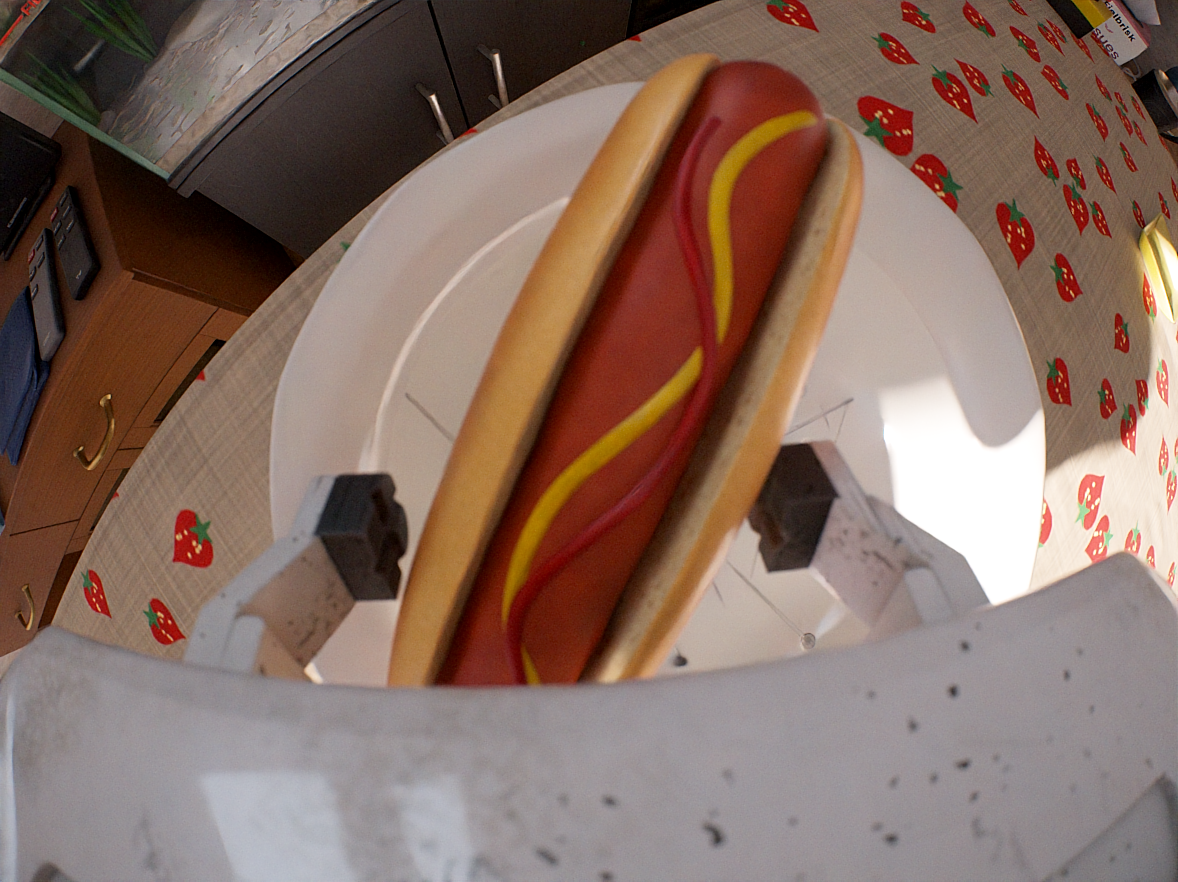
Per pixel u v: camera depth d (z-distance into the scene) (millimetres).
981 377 148
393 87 504
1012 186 228
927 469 175
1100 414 237
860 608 82
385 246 129
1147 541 247
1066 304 232
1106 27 253
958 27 223
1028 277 230
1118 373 238
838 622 191
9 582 373
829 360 193
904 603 64
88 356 358
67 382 340
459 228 135
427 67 511
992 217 227
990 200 227
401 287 134
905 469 184
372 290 130
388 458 149
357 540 78
